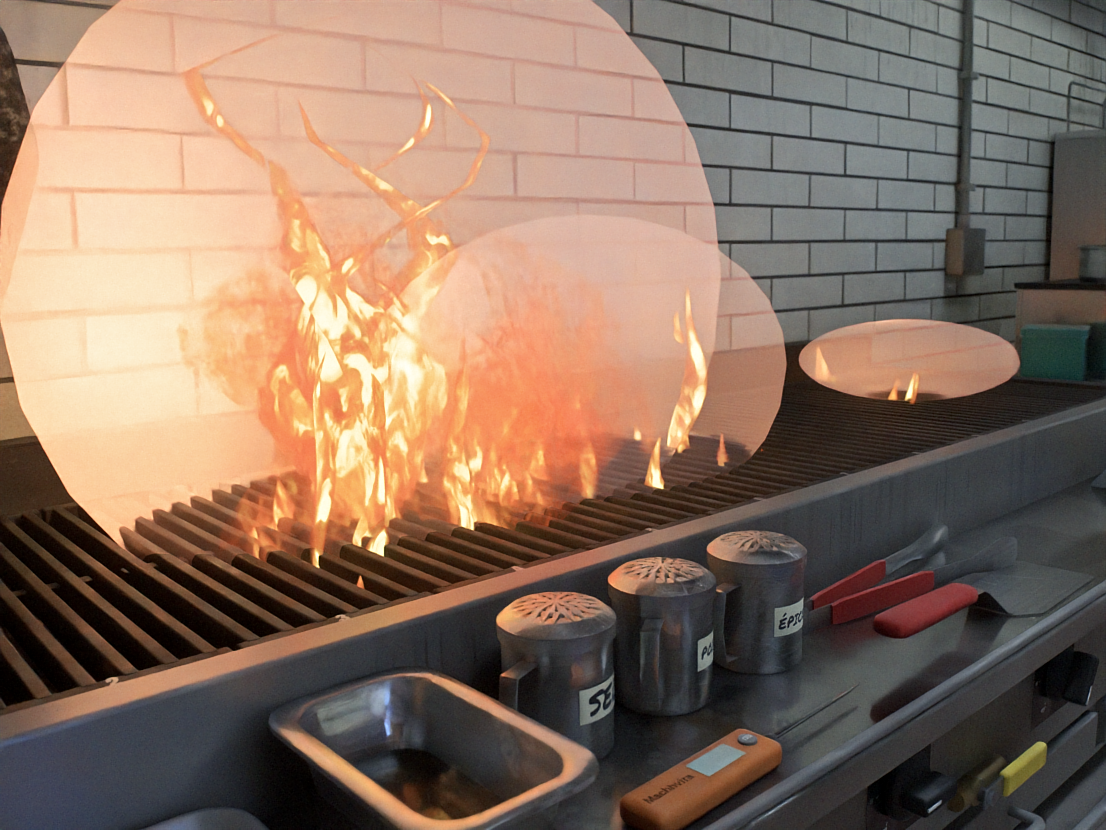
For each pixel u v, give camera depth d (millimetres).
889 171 2073
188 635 590
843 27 1914
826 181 1926
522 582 664
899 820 716
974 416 1296
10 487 902
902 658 737
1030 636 755
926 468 1002
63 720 471
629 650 656
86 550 838
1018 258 2524
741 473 1004
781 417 1331
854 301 2032
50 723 468
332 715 550
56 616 636
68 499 937
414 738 572
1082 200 2524
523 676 583
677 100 1626
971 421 1272
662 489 935
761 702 672
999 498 1125
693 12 1629
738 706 667
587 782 457
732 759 563
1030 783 902
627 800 526
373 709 566
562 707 579
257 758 540
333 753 484
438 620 612
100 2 1029
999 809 860
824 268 1949
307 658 554
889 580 914
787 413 1357
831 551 899
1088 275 2006
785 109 1818
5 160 928
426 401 860
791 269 1878
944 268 2277
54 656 561
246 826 497
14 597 663
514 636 580
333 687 561
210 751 521
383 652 588
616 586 658
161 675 523
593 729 589
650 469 960
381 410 700
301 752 488
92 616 652
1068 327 1887
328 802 514
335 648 566
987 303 2432
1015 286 2082
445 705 558
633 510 861
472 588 654
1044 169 2578
